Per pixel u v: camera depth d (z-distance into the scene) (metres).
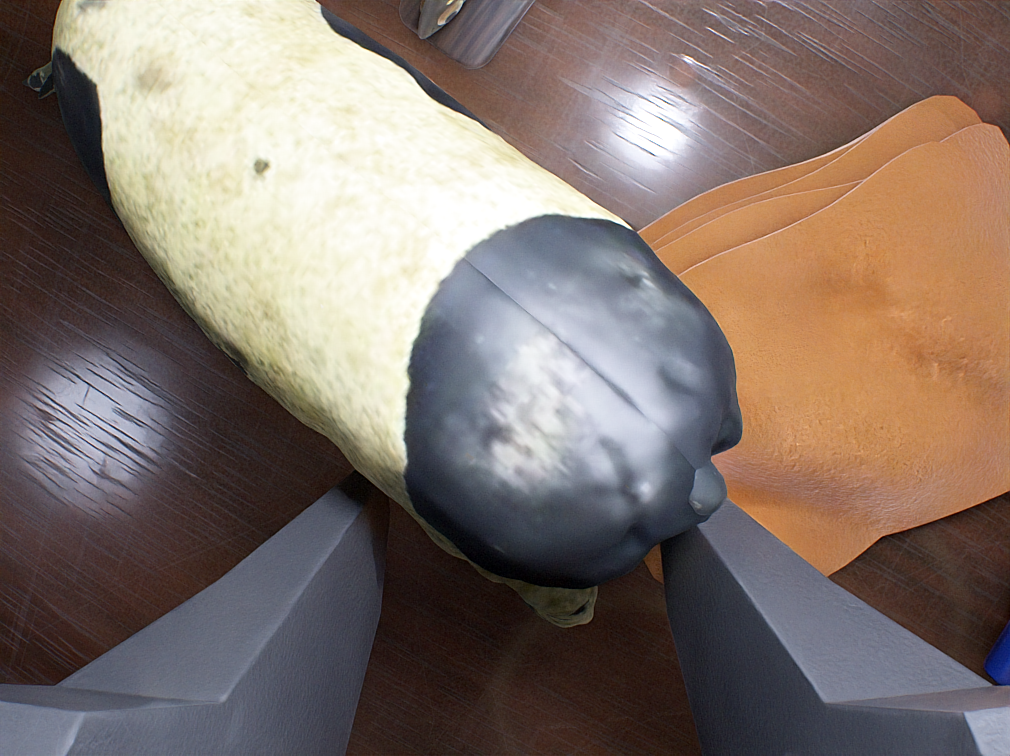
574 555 0.079
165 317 0.246
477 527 0.081
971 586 0.234
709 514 0.077
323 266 0.080
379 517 0.119
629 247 0.082
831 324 0.200
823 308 0.201
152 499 0.260
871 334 0.198
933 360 0.194
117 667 0.075
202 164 0.085
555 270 0.076
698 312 0.081
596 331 0.074
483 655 0.257
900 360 0.197
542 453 0.074
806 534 0.211
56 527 0.268
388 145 0.082
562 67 0.218
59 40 0.093
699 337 0.077
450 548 0.099
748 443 0.199
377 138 0.082
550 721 0.259
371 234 0.078
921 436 0.194
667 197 0.222
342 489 0.113
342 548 0.101
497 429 0.074
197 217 0.087
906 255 0.188
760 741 0.085
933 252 0.187
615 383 0.073
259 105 0.083
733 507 0.107
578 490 0.073
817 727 0.072
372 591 0.114
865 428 0.193
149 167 0.089
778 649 0.080
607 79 0.217
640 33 0.214
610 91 0.218
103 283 0.246
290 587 0.090
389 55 0.095
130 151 0.090
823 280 0.199
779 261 0.197
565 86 0.219
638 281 0.078
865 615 0.083
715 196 0.214
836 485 0.201
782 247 0.197
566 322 0.074
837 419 0.194
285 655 0.085
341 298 0.079
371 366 0.079
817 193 0.199
